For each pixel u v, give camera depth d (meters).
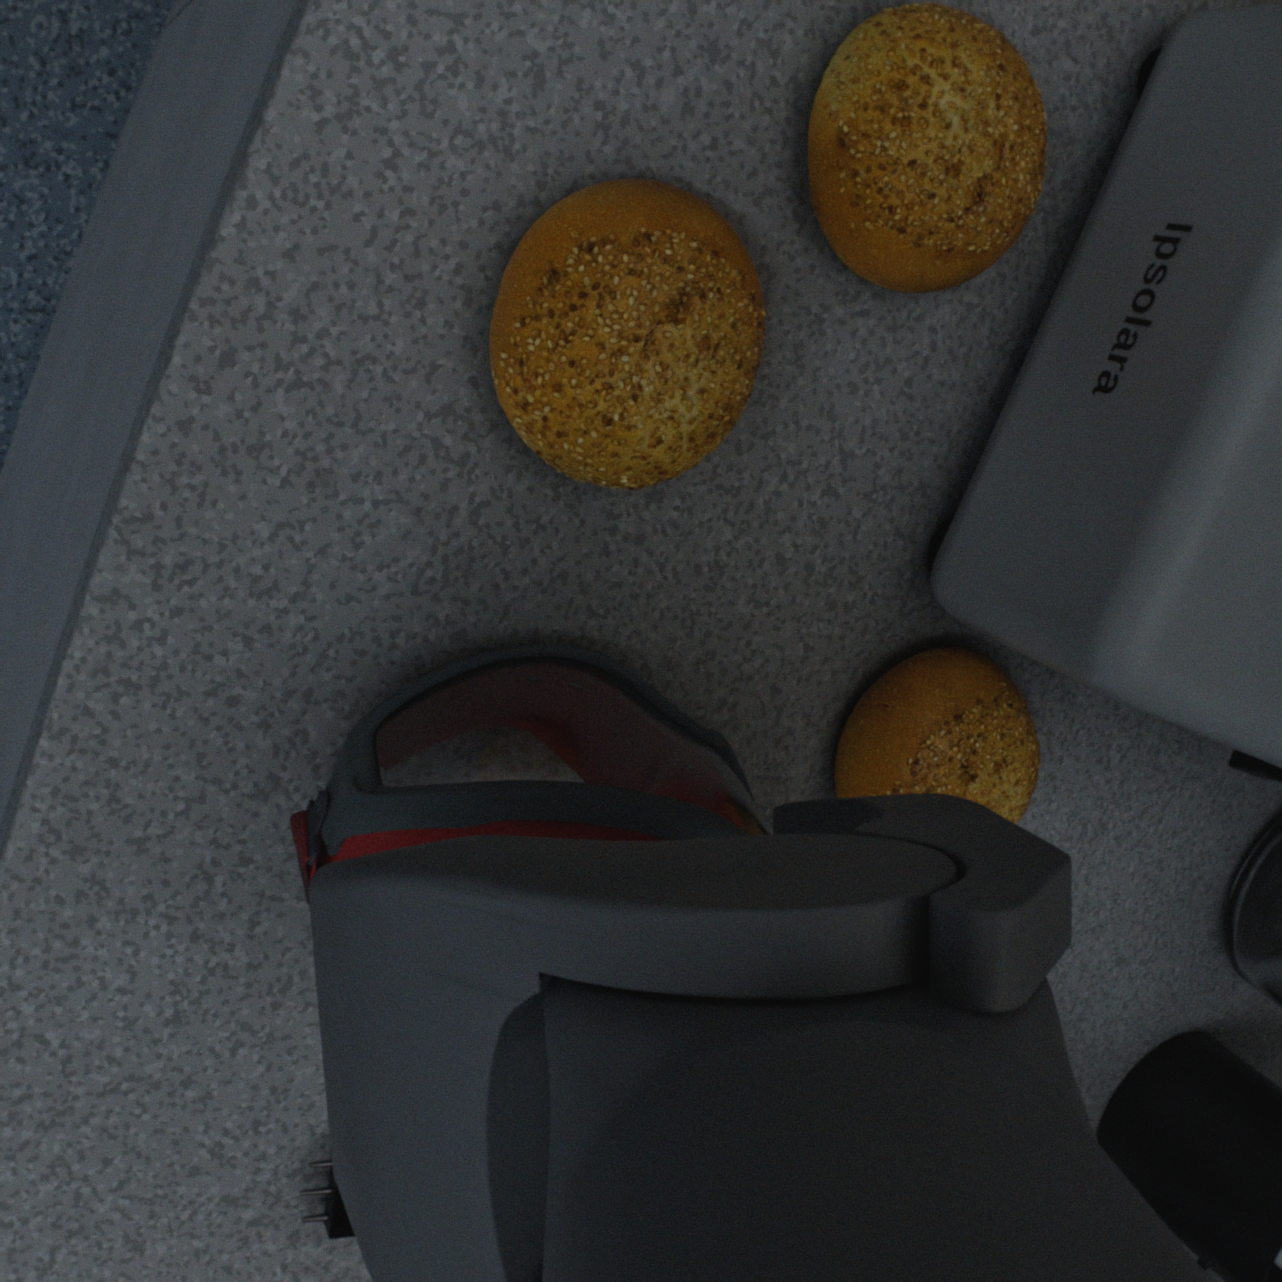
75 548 0.456
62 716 0.304
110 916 0.327
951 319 0.380
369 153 0.292
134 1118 0.349
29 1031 0.327
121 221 0.697
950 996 0.145
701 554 0.369
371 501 0.321
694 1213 0.103
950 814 0.196
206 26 0.632
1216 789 0.517
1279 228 0.314
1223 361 0.320
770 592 0.385
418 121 0.294
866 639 0.407
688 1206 0.104
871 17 0.323
